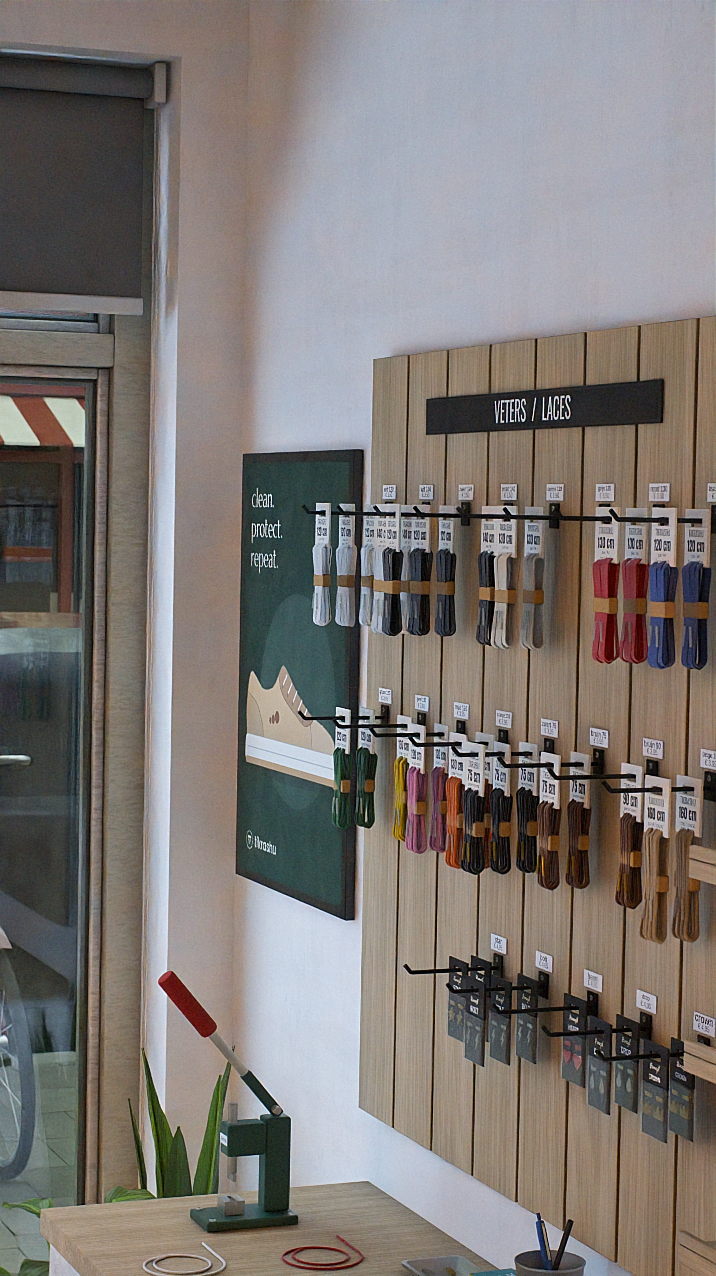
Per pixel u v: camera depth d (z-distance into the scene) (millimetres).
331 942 3484
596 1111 2702
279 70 3675
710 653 2477
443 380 3076
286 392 3648
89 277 3812
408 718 3116
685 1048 2344
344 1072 3439
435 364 3099
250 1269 2953
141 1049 3668
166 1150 3675
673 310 2588
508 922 2906
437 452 3093
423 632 2995
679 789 2459
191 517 3805
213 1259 2989
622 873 2584
